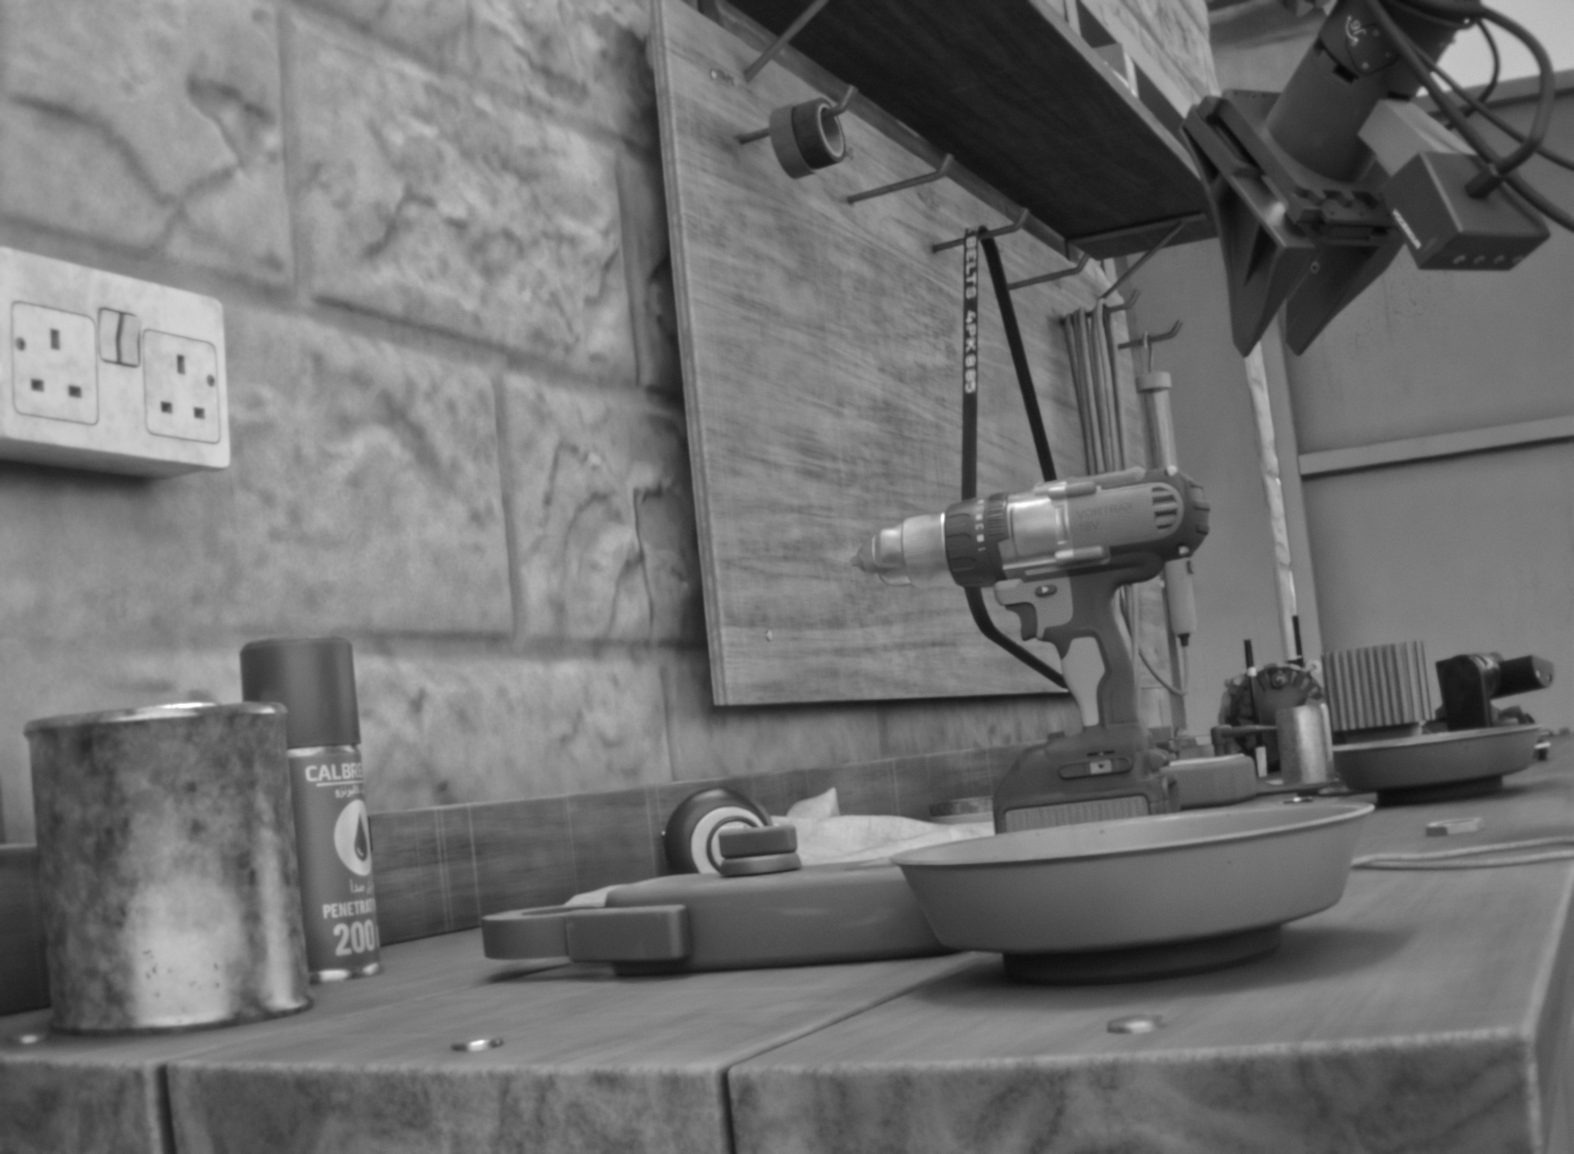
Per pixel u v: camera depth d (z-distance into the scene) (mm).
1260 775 2047
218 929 628
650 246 1380
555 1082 483
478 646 1114
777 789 1362
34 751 642
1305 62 855
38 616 801
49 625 807
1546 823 898
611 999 623
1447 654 3400
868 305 1635
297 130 1019
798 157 1394
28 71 824
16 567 793
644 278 1368
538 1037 543
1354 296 916
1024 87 1807
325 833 768
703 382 1321
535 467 1188
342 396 1022
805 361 1491
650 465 1344
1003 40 1675
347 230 1043
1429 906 621
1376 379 3486
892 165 1745
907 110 1845
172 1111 543
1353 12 820
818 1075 448
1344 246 907
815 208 1557
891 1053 454
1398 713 1826
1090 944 513
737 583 1325
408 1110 504
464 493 1112
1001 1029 473
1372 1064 391
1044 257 2176
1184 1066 409
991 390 1916
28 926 717
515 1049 521
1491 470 3390
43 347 761
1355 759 1206
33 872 725
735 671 1302
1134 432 2448
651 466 1345
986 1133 428
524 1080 488
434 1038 558
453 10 1172
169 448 826
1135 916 508
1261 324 904
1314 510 3516
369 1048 545
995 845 634
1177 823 639
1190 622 2307
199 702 883
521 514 1174
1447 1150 382
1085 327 2145
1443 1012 411
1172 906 506
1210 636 3535
